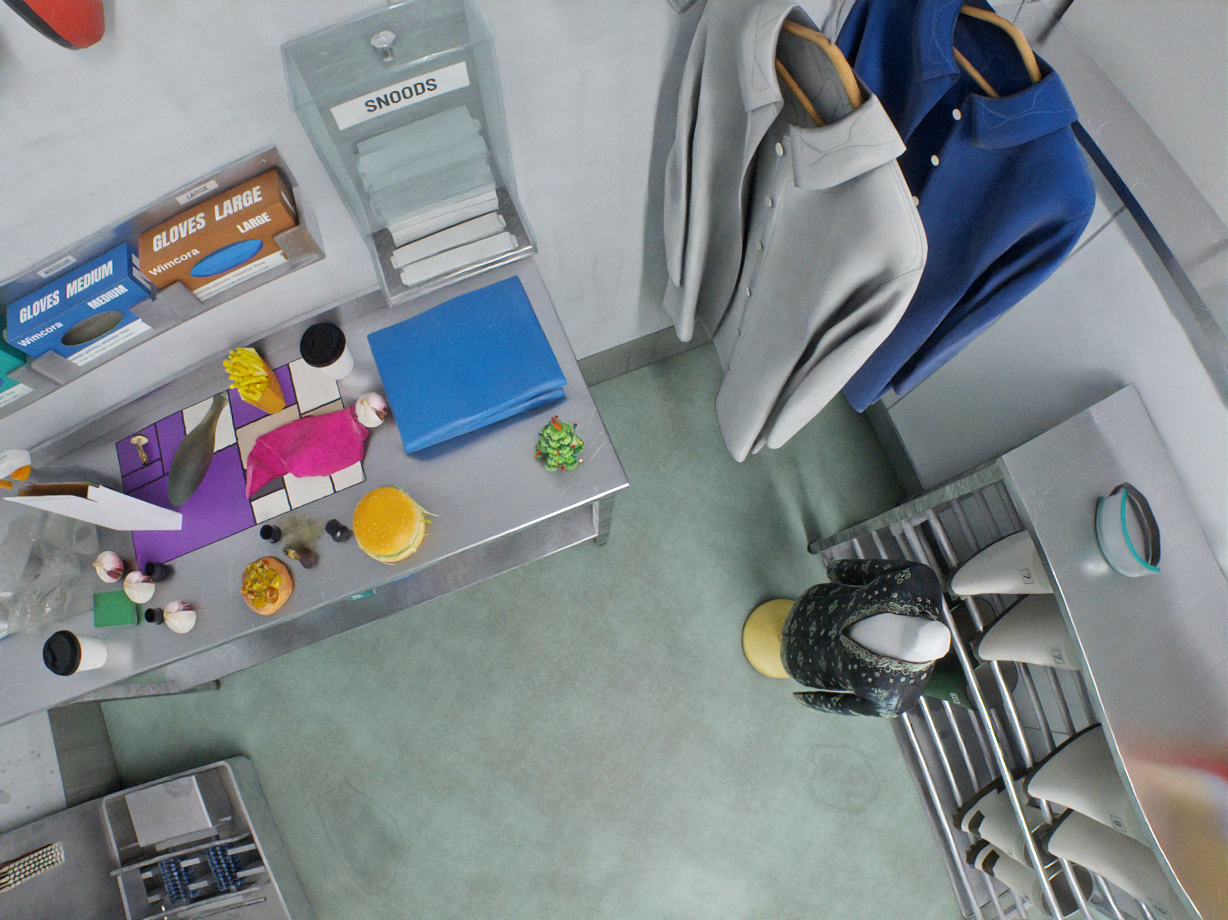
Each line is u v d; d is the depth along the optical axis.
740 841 1.687
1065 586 0.868
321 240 0.850
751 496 1.962
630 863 1.666
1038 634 1.036
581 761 1.745
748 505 1.954
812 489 1.972
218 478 1.065
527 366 1.070
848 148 0.557
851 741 1.769
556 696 1.794
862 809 1.712
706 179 0.905
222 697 1.750
